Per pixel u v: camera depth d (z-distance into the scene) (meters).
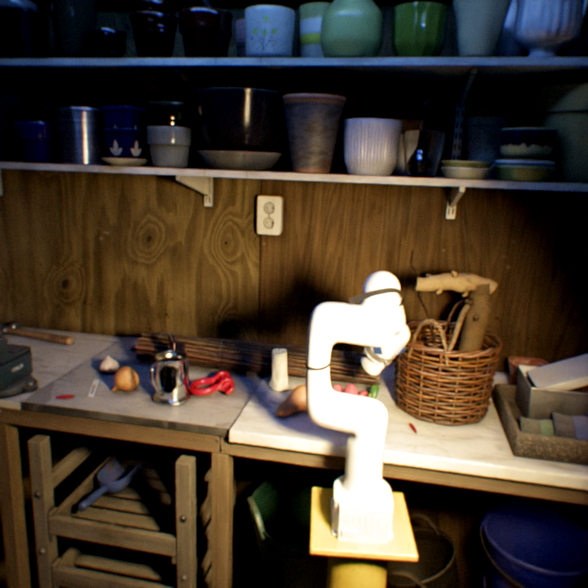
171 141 1.510
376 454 1.135
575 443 1.213
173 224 1.886
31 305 2.069
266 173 1.480
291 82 1.707
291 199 1.785
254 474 2.029
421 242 1.730
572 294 1.672
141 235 1.918
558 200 1.625
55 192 1.950
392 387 1.615
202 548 1.593
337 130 1.457
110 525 1.533
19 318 2.092
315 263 1.813
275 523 1.833
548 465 1.218
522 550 1.603
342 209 1.758
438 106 1.636
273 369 1.557
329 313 1.100
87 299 2.016
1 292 2.084
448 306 1.755
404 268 1.758
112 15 1.776
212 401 1.495
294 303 1.857
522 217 1.655
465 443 1.302
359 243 1.770
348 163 1.455
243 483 2.047
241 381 1.636
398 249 1.749
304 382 1.630
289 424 1.367
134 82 1.808
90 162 1.607
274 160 1.546
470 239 1.698
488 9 1.278
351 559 1.160
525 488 1.235
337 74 1.533
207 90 1.442
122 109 1.522
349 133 1.427
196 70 1.546
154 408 1.442
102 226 1.941
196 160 1.822
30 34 1.589
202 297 1.921
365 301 1.100
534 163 1.334
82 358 1.789
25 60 1.550
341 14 1.348
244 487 2.050
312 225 1.789
